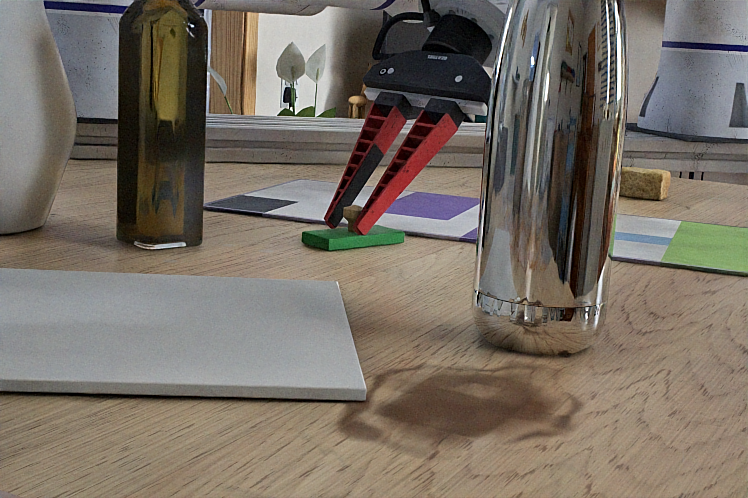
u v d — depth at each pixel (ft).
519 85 1.710
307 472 1.262
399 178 2.596
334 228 2.646
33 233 2.517
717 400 1.616
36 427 1.350
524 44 1.704
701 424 1.508
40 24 2.453
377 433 1.398
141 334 1.689
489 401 1.547
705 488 1.288
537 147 1.705
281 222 2.852
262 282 2.086
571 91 1.682
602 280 1.781
